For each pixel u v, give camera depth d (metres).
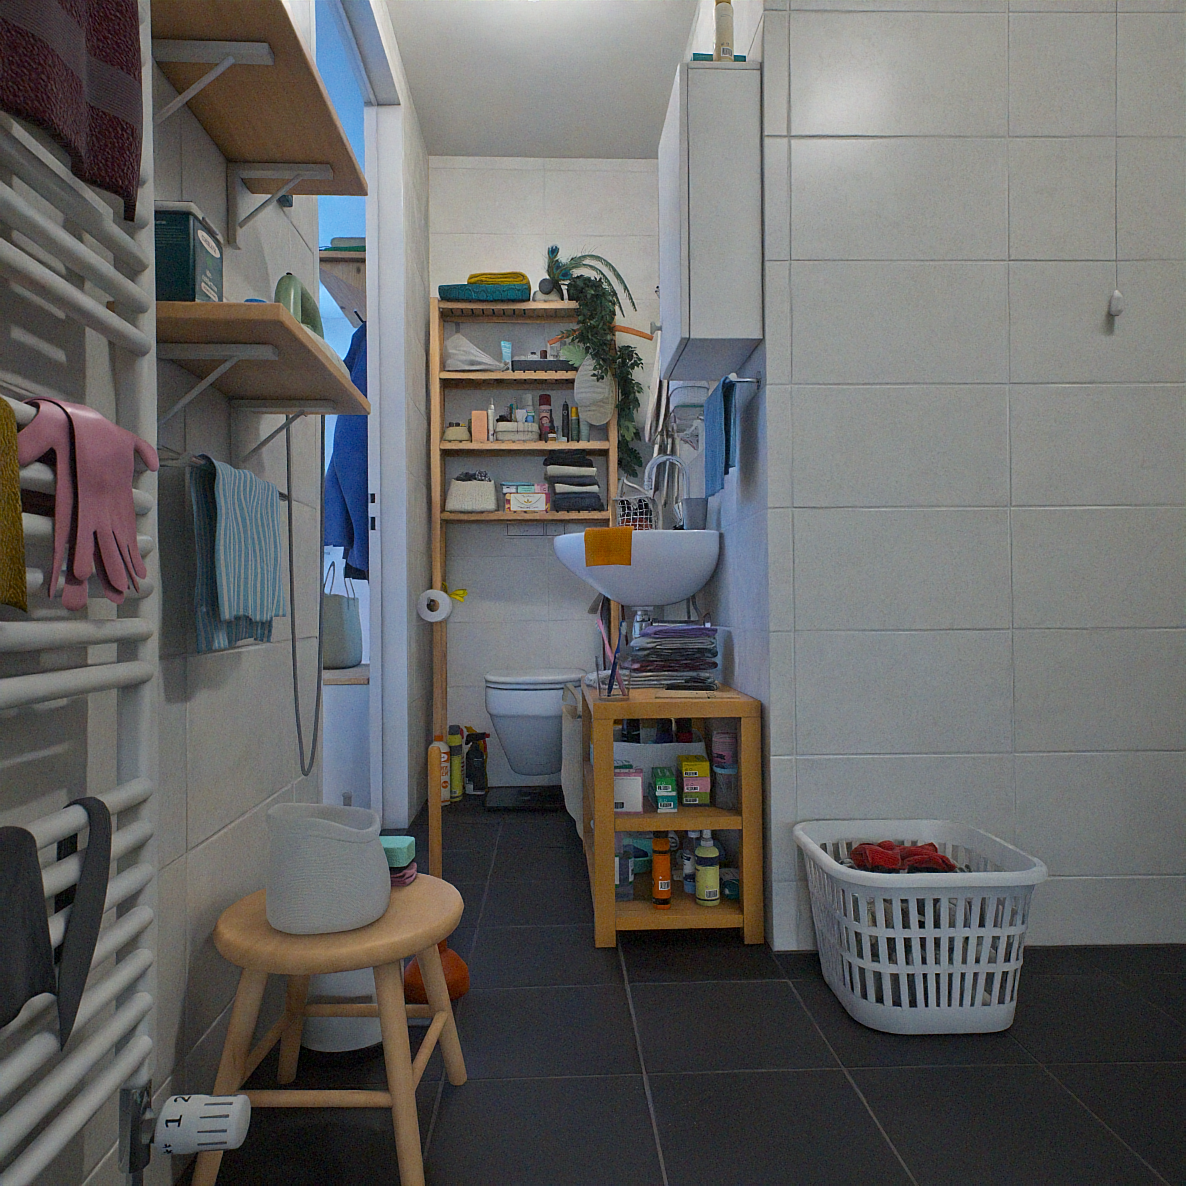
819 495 1.739
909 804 1.740
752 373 1.853
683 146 1.752
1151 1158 1.097
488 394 3.330
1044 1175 1.063
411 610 2.814
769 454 1.736
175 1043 1.052
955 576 1.749
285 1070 1.270
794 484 1.737
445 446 3.133
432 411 3.130
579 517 3.151
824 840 1.683
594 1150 1.111
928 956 1.378
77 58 0.651
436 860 1.568
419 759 2.958
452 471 3.320
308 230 1.658
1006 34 1.769
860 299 1.747
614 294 3.092
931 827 1.694
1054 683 1.756
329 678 2.804
